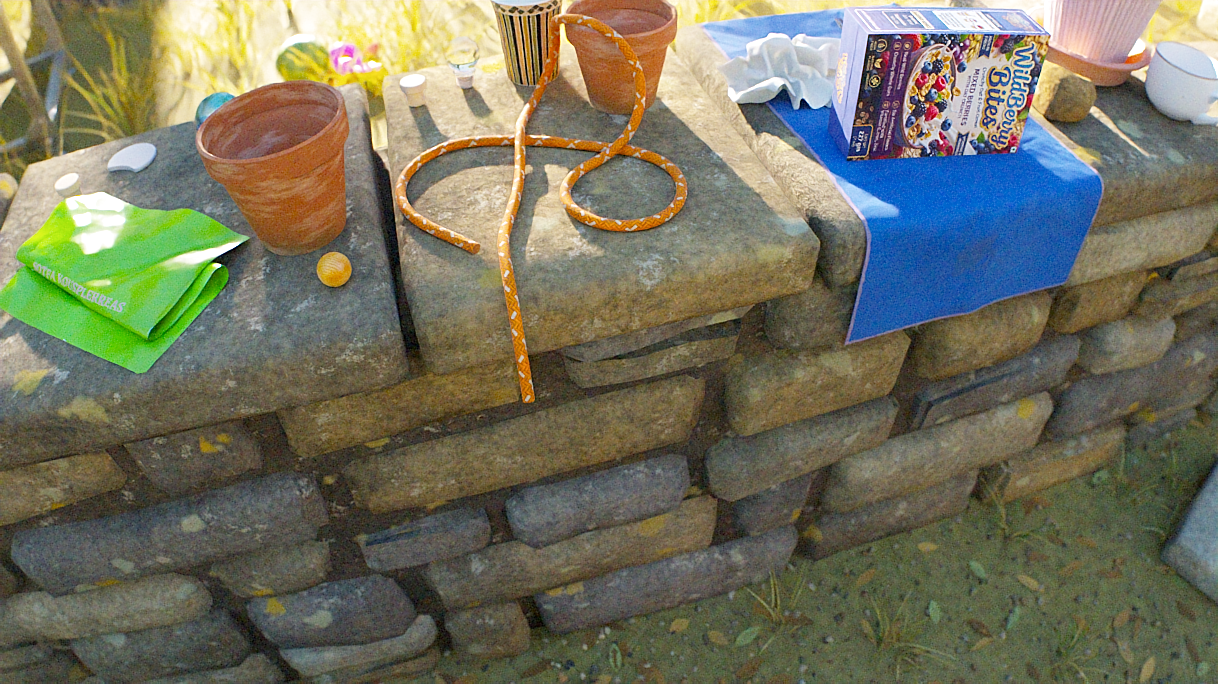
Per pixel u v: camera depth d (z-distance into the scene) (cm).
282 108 72.7
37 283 71.1
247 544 83.4
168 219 74.7
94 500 77.3
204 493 80.9
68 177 79.9
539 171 79.8
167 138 89.4
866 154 78.7
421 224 73.5
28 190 84.6
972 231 75.3
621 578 114.4
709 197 75.8
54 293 70.1
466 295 68.0
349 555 95.5
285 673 113.6
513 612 110.9
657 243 71.5
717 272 70.7
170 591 88.6
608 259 70.3
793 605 121.6
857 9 72.8
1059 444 127.7
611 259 70.3
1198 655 108.4
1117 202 79.5
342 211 73.5
